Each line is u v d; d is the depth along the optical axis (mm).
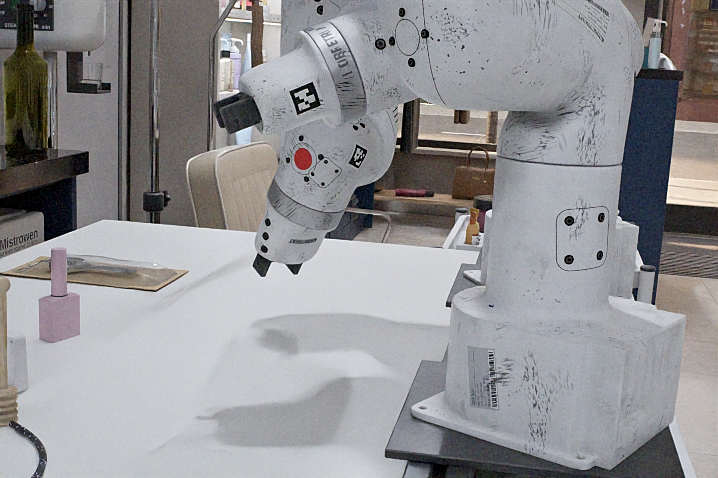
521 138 590
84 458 653
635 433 577
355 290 1141
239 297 1085
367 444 702
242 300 1073
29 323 948
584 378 566
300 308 1052
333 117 710
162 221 3137
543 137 582
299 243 951
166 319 986
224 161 2301
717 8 5992
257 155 2553
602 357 560
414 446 588
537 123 596
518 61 525
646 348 579
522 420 587
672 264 5347
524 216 593
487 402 601
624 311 634
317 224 929
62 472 630
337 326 992
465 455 578
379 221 6238
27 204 1761
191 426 718
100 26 2014
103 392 776
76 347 884
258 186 2517
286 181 918
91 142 2872
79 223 2841
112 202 3050
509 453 584
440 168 6501
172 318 991
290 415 749
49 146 2030
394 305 1084
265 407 763
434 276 1231
